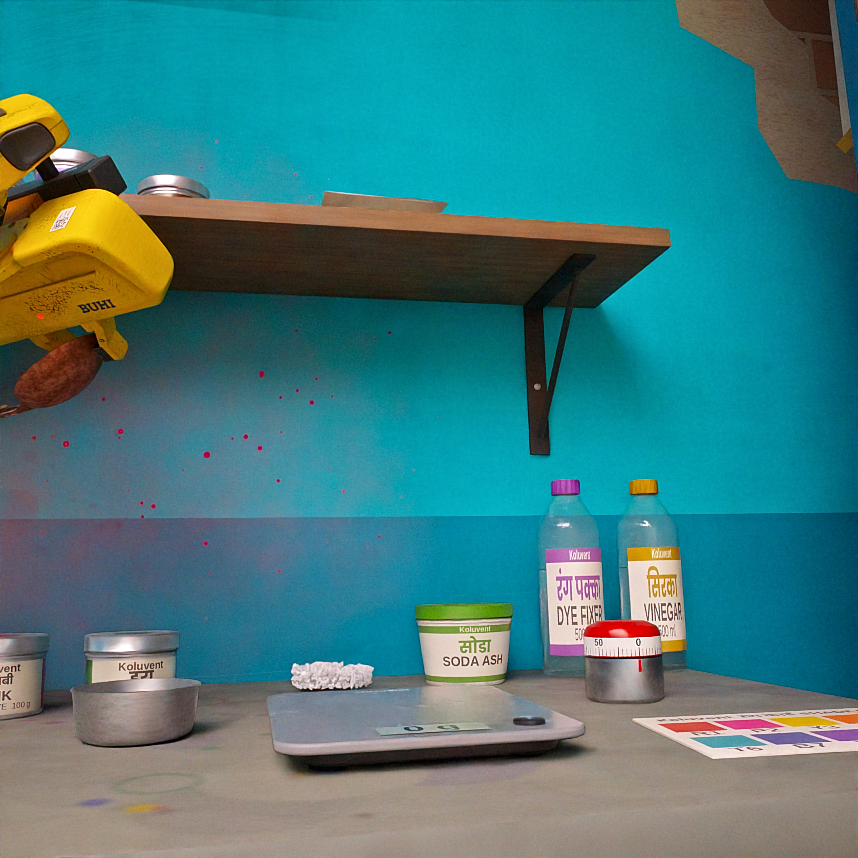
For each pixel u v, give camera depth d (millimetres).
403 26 1062
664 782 404
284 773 444
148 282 555
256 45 1018
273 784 420
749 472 1049
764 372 1078
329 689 804
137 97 977
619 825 356
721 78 1145
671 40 1140
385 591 934
